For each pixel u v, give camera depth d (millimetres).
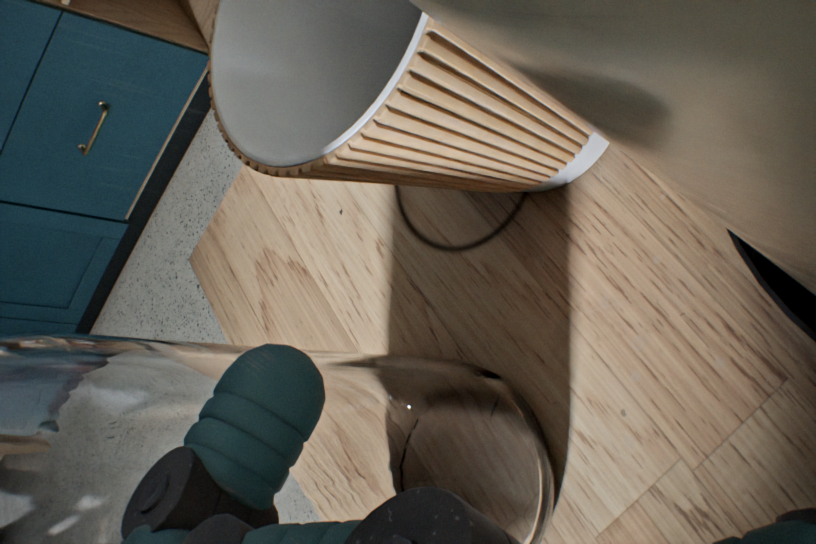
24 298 2233
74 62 1830
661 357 262
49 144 1945
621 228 278
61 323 2362
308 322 385
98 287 2455
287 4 275
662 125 70
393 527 71
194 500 108
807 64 50
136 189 2174
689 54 54
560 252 294
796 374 231
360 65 297
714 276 253
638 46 55
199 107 2194
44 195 2037
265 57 273
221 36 263
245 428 116
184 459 113
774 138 64
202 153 2214
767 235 105
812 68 51
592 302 282
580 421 280
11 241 2082
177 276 2226
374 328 354
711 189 90
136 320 2359
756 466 235
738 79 55
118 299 2454
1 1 1639
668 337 261
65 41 1783
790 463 228
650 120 70
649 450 260
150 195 2317
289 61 278
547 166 272
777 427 232
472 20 65
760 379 238
